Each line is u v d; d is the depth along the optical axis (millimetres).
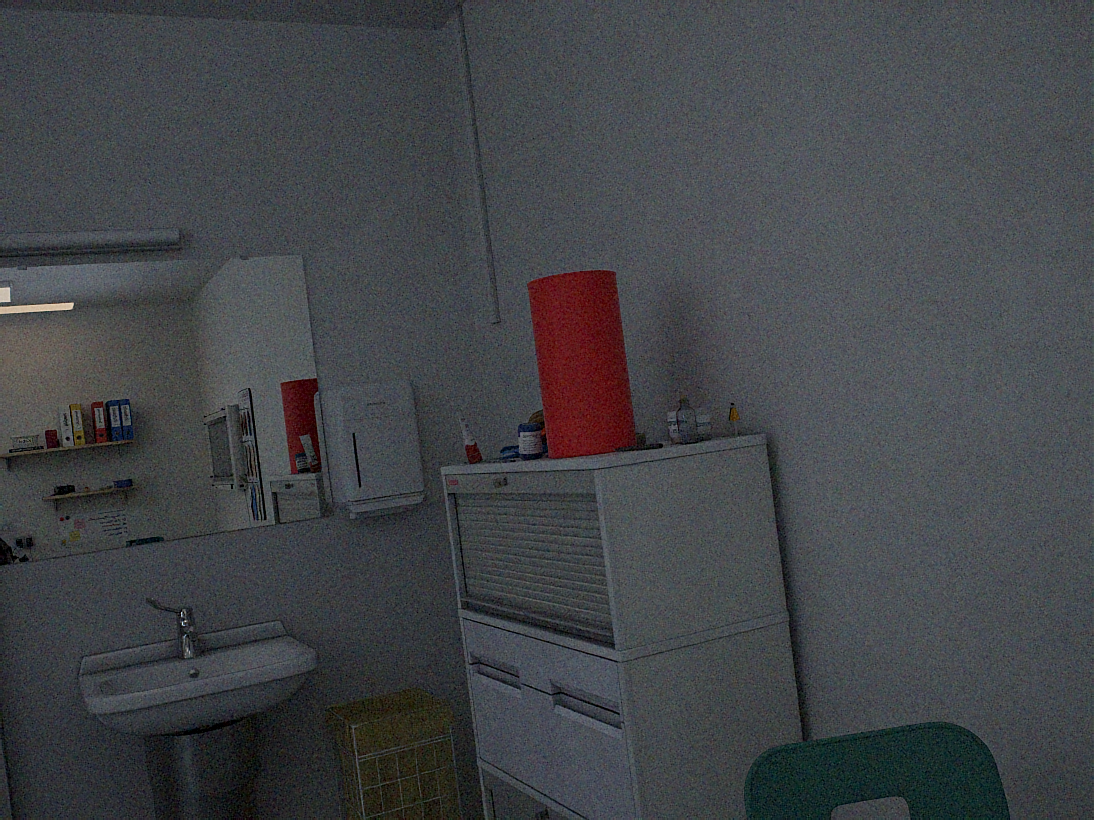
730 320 2349
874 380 1978
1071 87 1555
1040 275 1638
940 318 1823
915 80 1815
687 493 2143
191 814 2945
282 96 3361
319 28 3429
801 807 1503
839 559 2115
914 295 1870
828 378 2089
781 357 2208
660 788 2071
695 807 2104
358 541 3369
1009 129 1658
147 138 3171
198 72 3250
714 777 2128
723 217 2332
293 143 3367
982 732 1834
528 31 3042
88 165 3092
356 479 3254
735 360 2348
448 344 3557
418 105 3565
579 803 2282
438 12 3461
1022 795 1771
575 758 2277
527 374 3286
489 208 3404
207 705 2709
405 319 3495
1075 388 1604
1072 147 1565
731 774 2146
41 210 3029
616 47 2640
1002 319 1710
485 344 3545
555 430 2298
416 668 3426
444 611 3480
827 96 2007
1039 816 1743
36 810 2914
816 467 2148
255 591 3218
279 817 3204
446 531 3502
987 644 1805
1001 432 1735
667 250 2538
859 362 2008
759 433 2300
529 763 2498
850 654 2115
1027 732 1749
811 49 2031
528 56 3059
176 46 3225
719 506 2175
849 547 2086
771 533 2229
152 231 3082
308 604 3286
